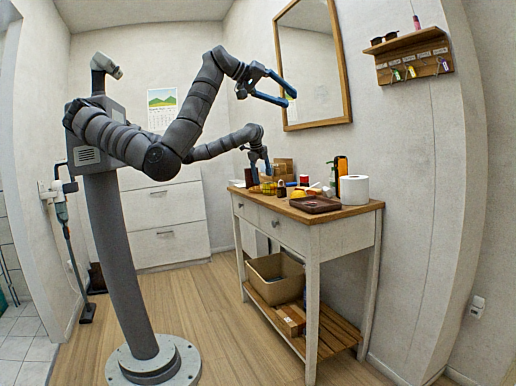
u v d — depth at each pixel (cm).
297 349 108.6
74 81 202.9
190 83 247.3
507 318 59.6
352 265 120.2
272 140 182.2
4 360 89.7
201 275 230.8
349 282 123.4
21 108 109.5
